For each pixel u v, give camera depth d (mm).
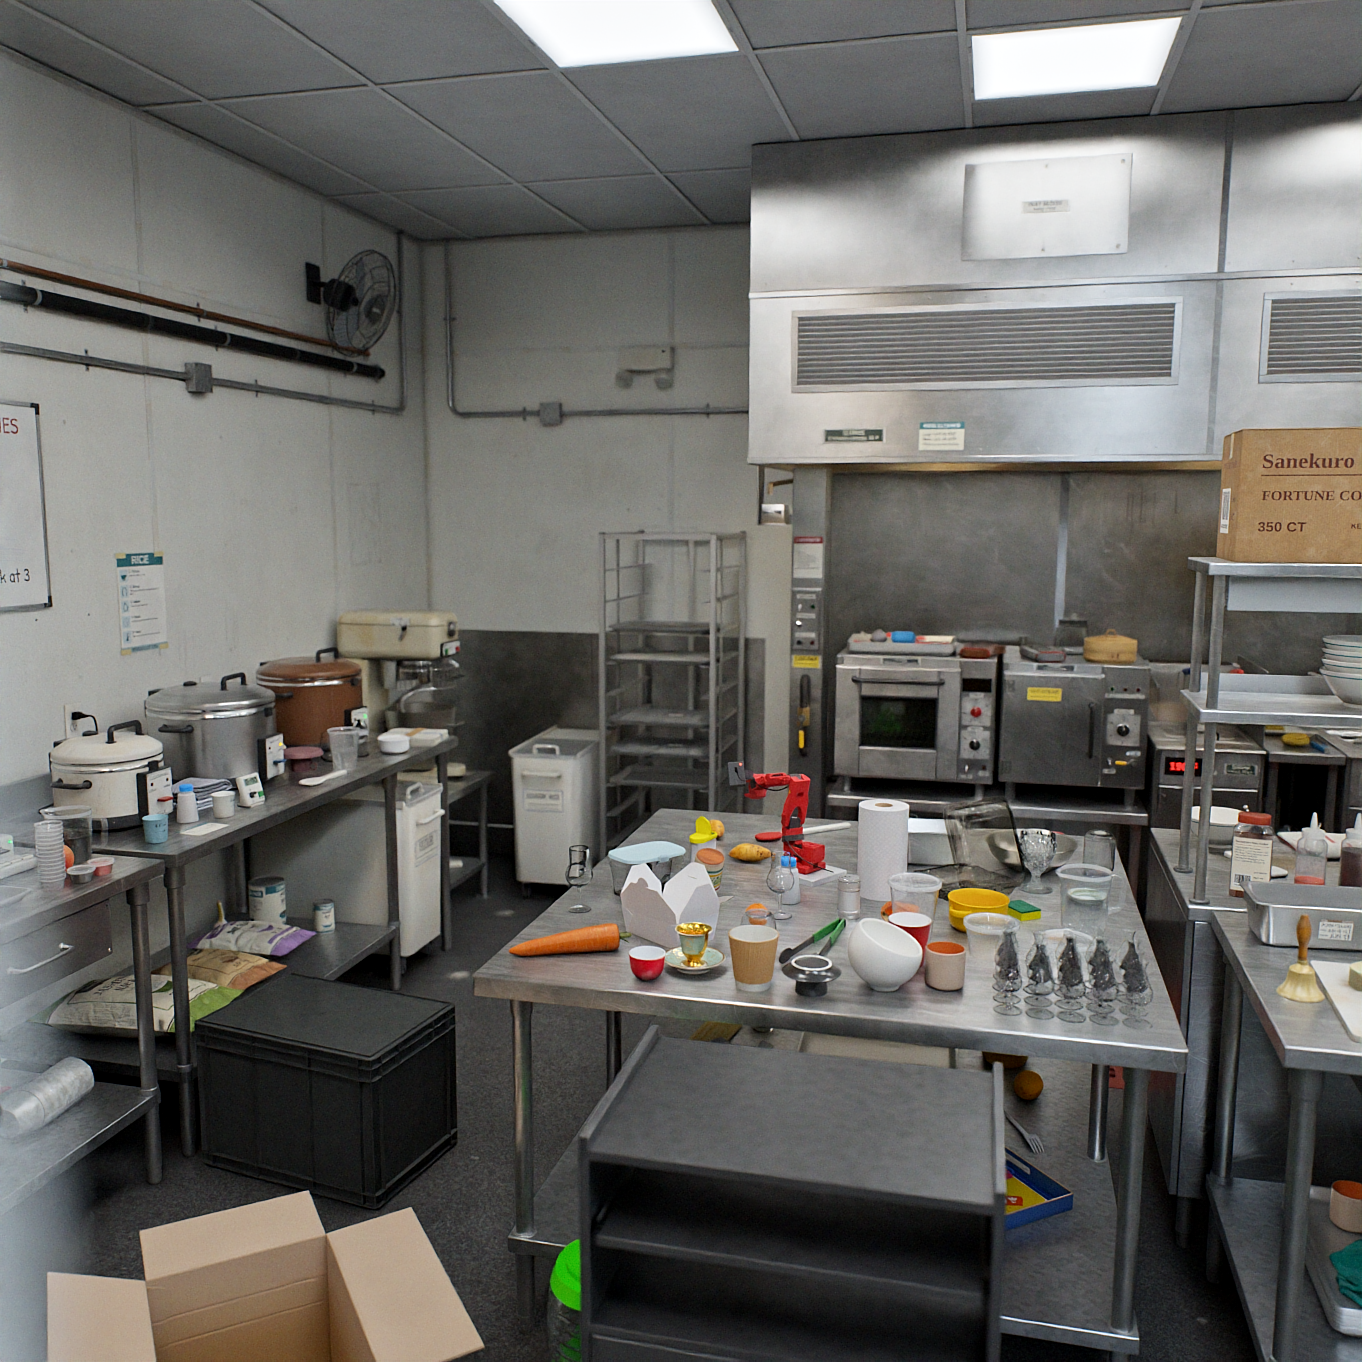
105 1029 3606
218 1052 3368
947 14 3343
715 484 5985
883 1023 2350
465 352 6217
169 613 4422
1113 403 4322
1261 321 4169
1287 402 4182
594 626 6242
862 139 4416
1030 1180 2919
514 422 6204
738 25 3402
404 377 6045
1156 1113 3267
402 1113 3308
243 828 3599
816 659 5166
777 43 3555
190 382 4451
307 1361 2593
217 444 4656
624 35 3479
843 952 2699
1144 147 4188
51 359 3828
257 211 4847
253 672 4940
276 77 3846
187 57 3677
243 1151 3380
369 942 4462
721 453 5957
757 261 4568
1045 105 4094
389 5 3292
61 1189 3311
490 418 6233
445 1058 3490
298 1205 2676
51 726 3886
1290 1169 2203
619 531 6141
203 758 3967
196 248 4491
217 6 3303
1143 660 5085
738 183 5083
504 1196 3284
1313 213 4086
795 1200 1885
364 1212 3207
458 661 6456
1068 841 3356
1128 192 4216
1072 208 4267
